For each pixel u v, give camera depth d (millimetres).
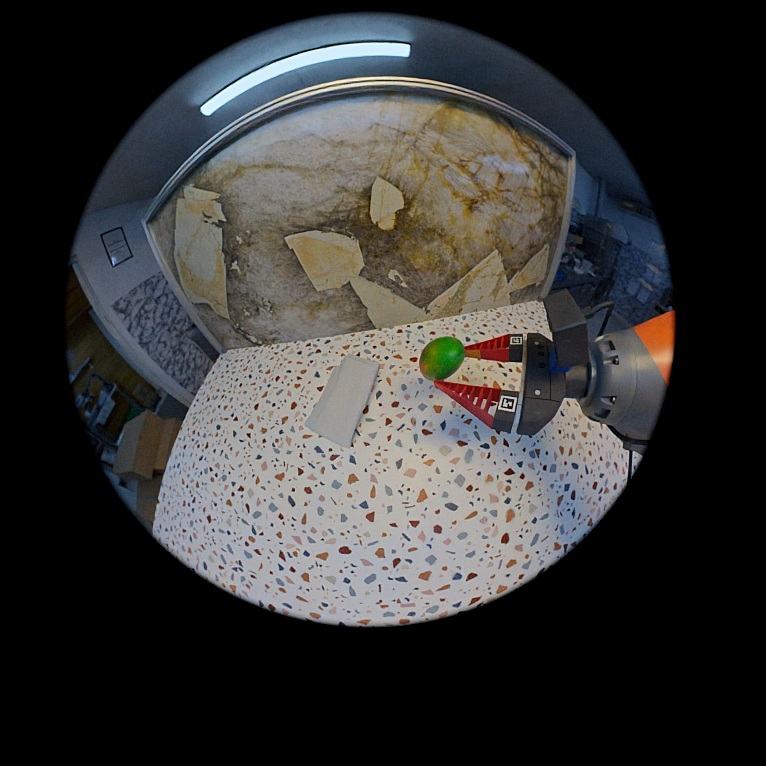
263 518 128
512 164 220
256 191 273
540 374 102
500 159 221
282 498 181
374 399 384
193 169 157
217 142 129
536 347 130
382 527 137
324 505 179
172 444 327
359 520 152
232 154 182
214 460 217
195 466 176
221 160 181
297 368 503
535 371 109
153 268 551
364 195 324
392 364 466
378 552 90
